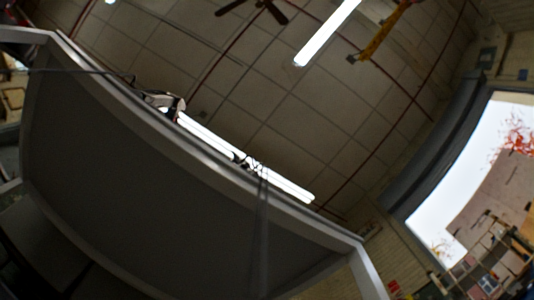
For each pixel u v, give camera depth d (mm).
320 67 2868
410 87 2898
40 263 372
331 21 2101
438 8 2481
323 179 3279
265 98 2986
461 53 2678
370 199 3131
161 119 453
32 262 335
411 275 1495
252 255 203
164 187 495
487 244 1413
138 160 478
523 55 1167
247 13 2677
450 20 2521
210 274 579
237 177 470
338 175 3262
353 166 3225
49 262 421
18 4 2010
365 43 2756
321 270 519
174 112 906
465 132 1973
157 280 610
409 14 2577
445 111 2410
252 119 3060
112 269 565
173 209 511
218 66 2877
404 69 2830
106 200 516
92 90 390
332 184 3301
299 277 565
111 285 591
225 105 3013
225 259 555
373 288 330
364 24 2633
